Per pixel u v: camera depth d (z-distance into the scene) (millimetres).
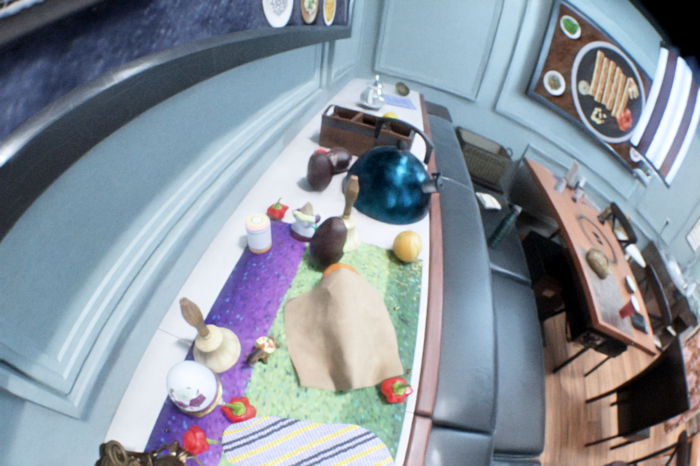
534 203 1771
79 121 126
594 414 1101
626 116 660
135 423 352
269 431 366
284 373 422
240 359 430
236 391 401
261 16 284
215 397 331
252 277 521
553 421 1124
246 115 515
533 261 1348
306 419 384
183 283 504
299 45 425
